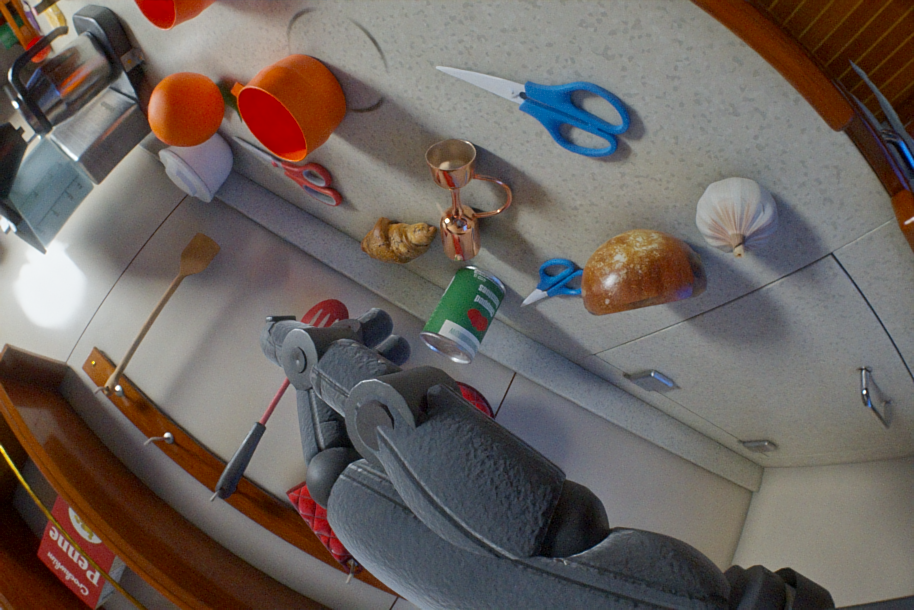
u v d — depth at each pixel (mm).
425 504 63
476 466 65
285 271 536
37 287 409
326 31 239
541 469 66
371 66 256
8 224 305
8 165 257
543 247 356
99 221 486
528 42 187
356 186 426
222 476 370
